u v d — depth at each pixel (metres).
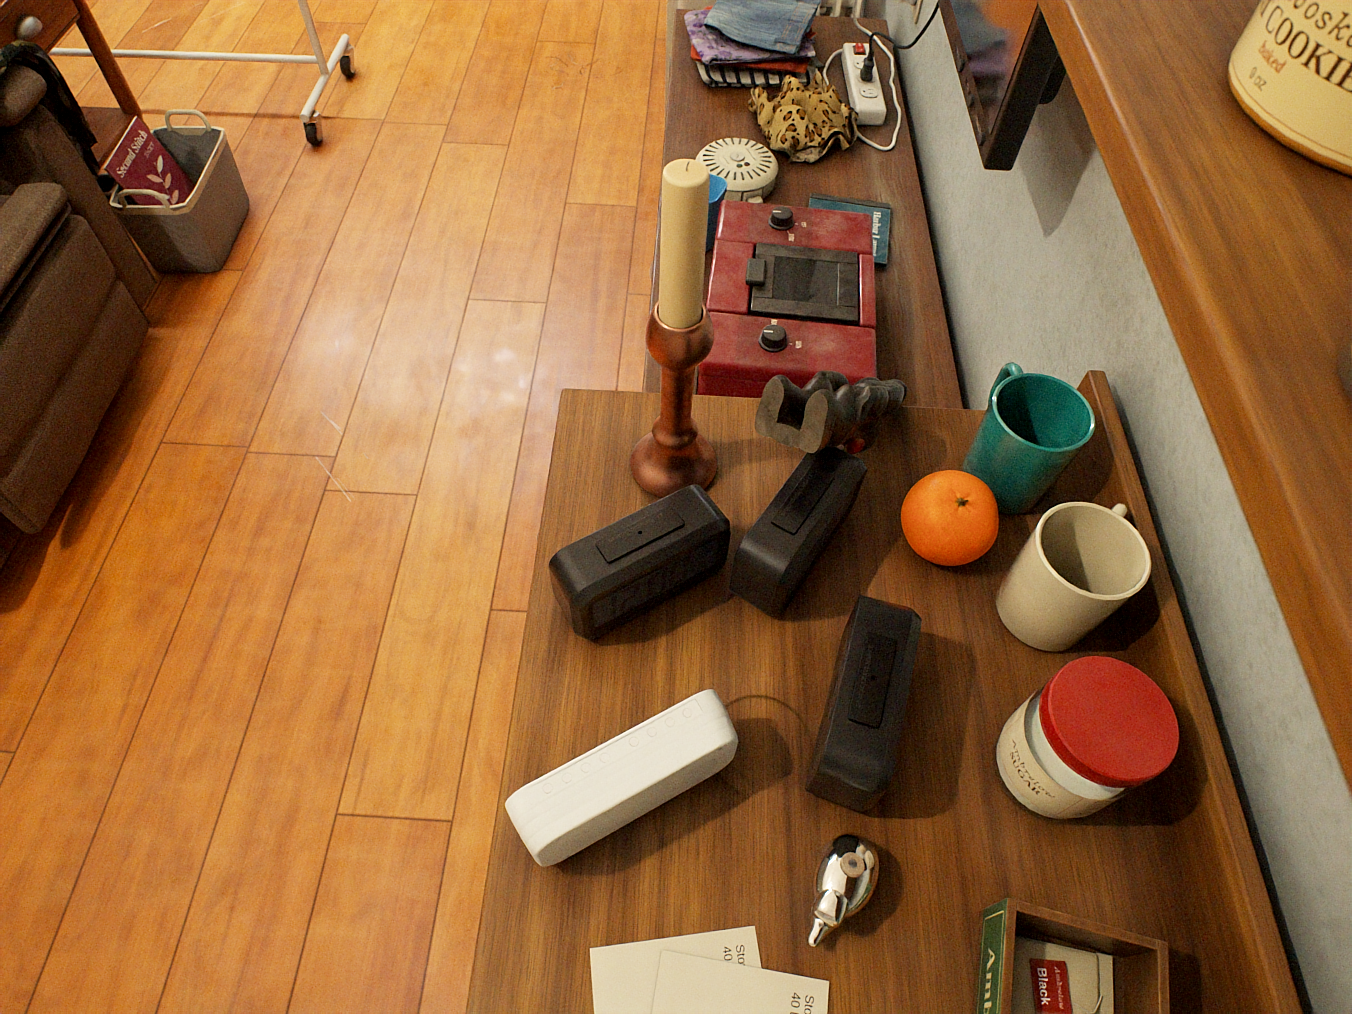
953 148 1.264
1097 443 0.711
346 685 1.516
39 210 1.518
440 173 2.348
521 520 1.720
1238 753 0.565
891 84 1.518
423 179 2.332
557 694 0.621
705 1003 0.512
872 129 1.446
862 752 0.526
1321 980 0.479
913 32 1.532
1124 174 0.328
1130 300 0.736
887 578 0.682
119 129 2.097
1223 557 0.593
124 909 1.301
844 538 0.702
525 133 2.463
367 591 1.622
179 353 1.952
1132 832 0.575
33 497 1.527
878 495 0.727
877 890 0.552
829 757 0.527
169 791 1.403
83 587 1.610
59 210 1.559
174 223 1.960
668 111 1.460
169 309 2.031
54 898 1.306
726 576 0.680
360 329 2.007
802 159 1.379
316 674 1.526
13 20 1.730
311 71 2.625
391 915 1.309
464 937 1.295
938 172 1.336
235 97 2.538
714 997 0.514
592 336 2.012
